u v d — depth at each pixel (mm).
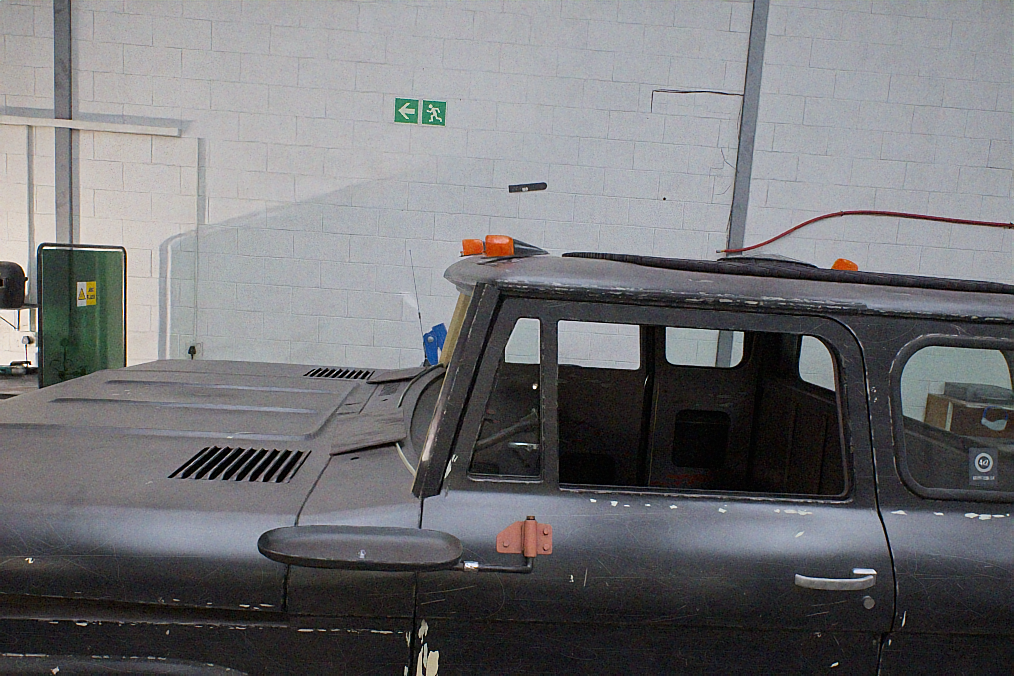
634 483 3286
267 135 4691
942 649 1449
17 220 4709
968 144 4844
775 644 1421
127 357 4842
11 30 4561
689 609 1369
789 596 1383
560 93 4717
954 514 1487
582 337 4924
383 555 1207
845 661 1435
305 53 4634
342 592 1319
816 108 4780
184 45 4605
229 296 4814
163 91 4637
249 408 2094
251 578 1308
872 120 4804
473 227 4807
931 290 1577
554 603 1349
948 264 4942
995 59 4779
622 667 1404
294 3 4594
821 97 4775
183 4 4574
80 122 4595
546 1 4642
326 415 2081
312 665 1363
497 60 4678
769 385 3182
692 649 1410
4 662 1314
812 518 1446
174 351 4848
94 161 4677
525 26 4657
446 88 4690
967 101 4806
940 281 1586
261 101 4663
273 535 1201
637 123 4756
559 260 1566
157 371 2638
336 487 1496
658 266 1579
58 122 4591
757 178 4827
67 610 1359
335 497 1436
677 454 3400
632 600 1360
